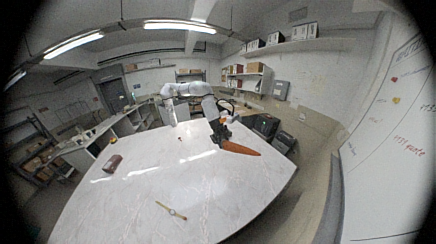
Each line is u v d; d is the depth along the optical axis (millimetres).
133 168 387
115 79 1302
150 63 1579
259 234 323
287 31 630
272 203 772
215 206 302
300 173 894
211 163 534
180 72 2168
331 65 399
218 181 424
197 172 465
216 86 3393
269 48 912
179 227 197
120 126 1140
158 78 2129
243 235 426
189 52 1949
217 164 529
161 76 2148
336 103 494
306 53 597
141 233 123
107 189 197
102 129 556
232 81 2185
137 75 1674
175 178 408
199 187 383
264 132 1474
